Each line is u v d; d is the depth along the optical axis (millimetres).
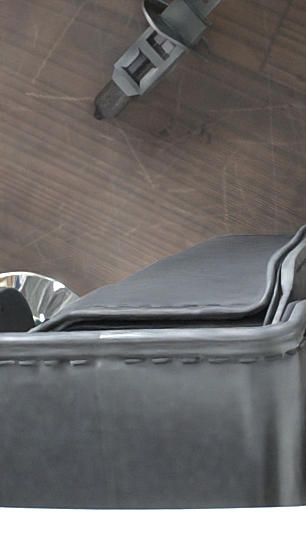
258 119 244
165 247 258
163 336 107
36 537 81
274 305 123
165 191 255
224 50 244
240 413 106
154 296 140
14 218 269
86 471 114
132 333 108
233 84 245
